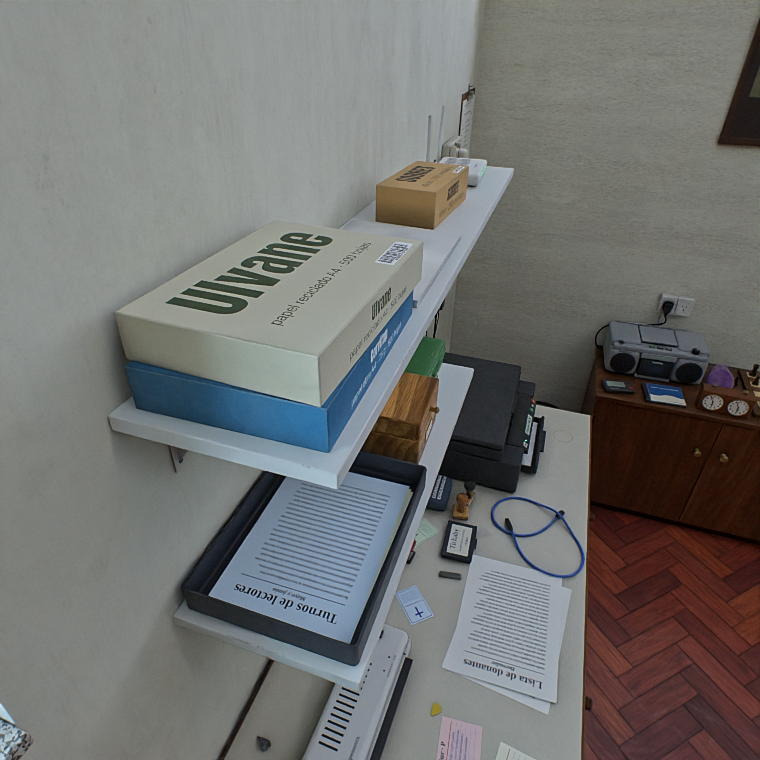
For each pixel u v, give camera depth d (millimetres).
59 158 445
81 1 437
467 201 1195
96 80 464
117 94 488
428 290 807
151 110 530
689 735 1680
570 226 2212
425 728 1004
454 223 1068
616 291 2287
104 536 583
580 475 1562
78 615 568
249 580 779
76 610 564
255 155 718
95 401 533
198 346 493
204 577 773
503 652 1123
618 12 1812
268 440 520
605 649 1905
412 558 1310
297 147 823
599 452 2247
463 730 1002
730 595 2089
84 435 528
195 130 596
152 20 509
